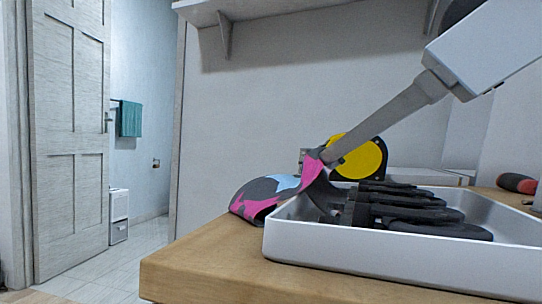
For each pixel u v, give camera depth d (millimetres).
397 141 1108
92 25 2443
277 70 1248
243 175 1367
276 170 1303
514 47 260
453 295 195
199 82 1397
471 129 959
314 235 229
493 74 268
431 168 1019
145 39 3667
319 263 230
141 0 3509
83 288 2200
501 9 260
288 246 239
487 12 265
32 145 2084
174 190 1513
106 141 2786
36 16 1959
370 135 334
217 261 250
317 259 230
